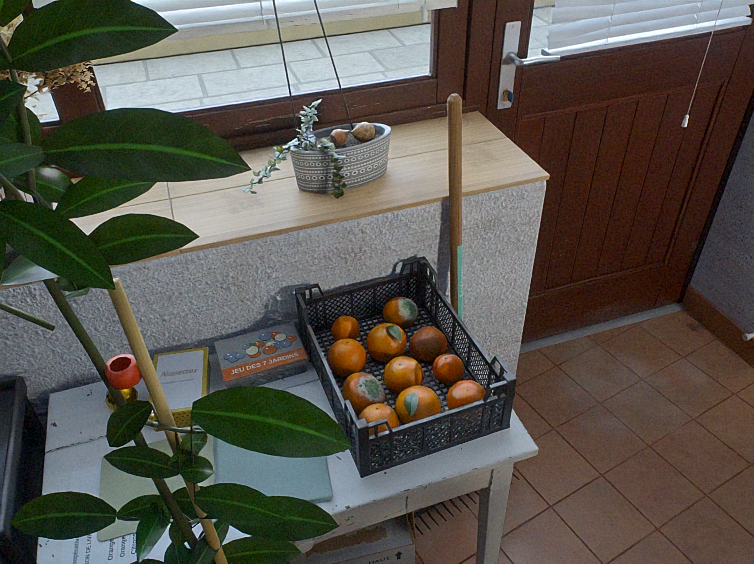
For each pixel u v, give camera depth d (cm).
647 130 196.8
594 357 231.9
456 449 120.5
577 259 220.7
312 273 139.4
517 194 145.3
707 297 240.9
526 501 187.8
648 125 195.8
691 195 218.8
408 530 139.1
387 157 144.5
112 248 47.2
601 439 204.2
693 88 191.9
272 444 56.5
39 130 42.6
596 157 196.8
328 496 112.5
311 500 112.2
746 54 190.6
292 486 114.3
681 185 215.9
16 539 109.1
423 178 145.0
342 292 141.4
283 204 137.6
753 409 212.7
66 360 131.9
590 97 181.3
